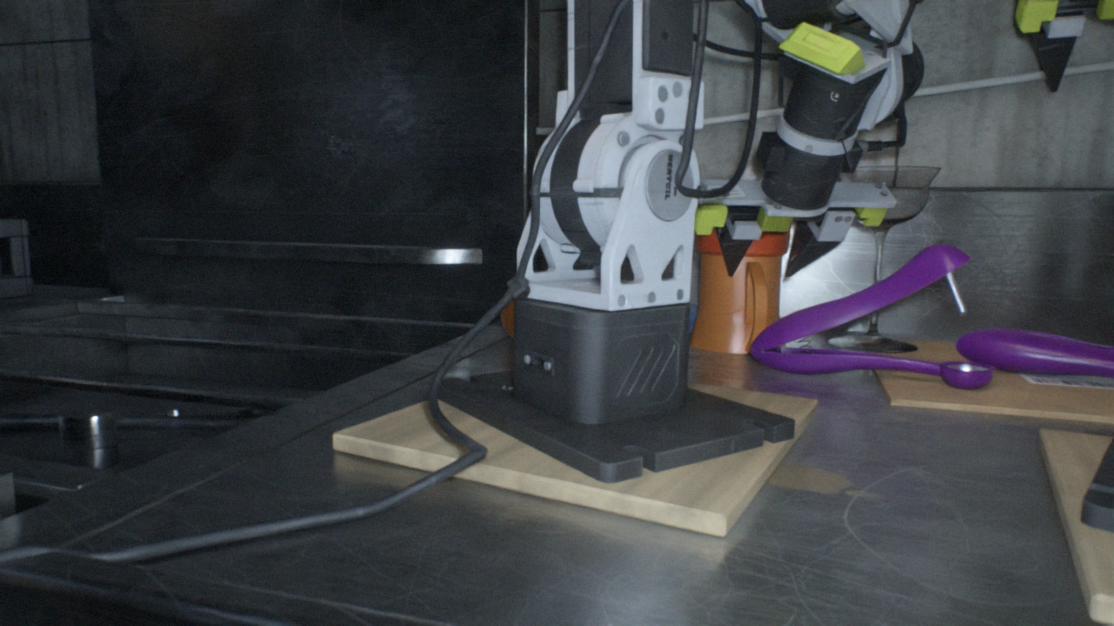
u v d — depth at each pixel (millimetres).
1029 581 265
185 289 978
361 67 863
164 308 903
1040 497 343
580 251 430
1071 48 608
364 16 854
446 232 860
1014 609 247
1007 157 754
